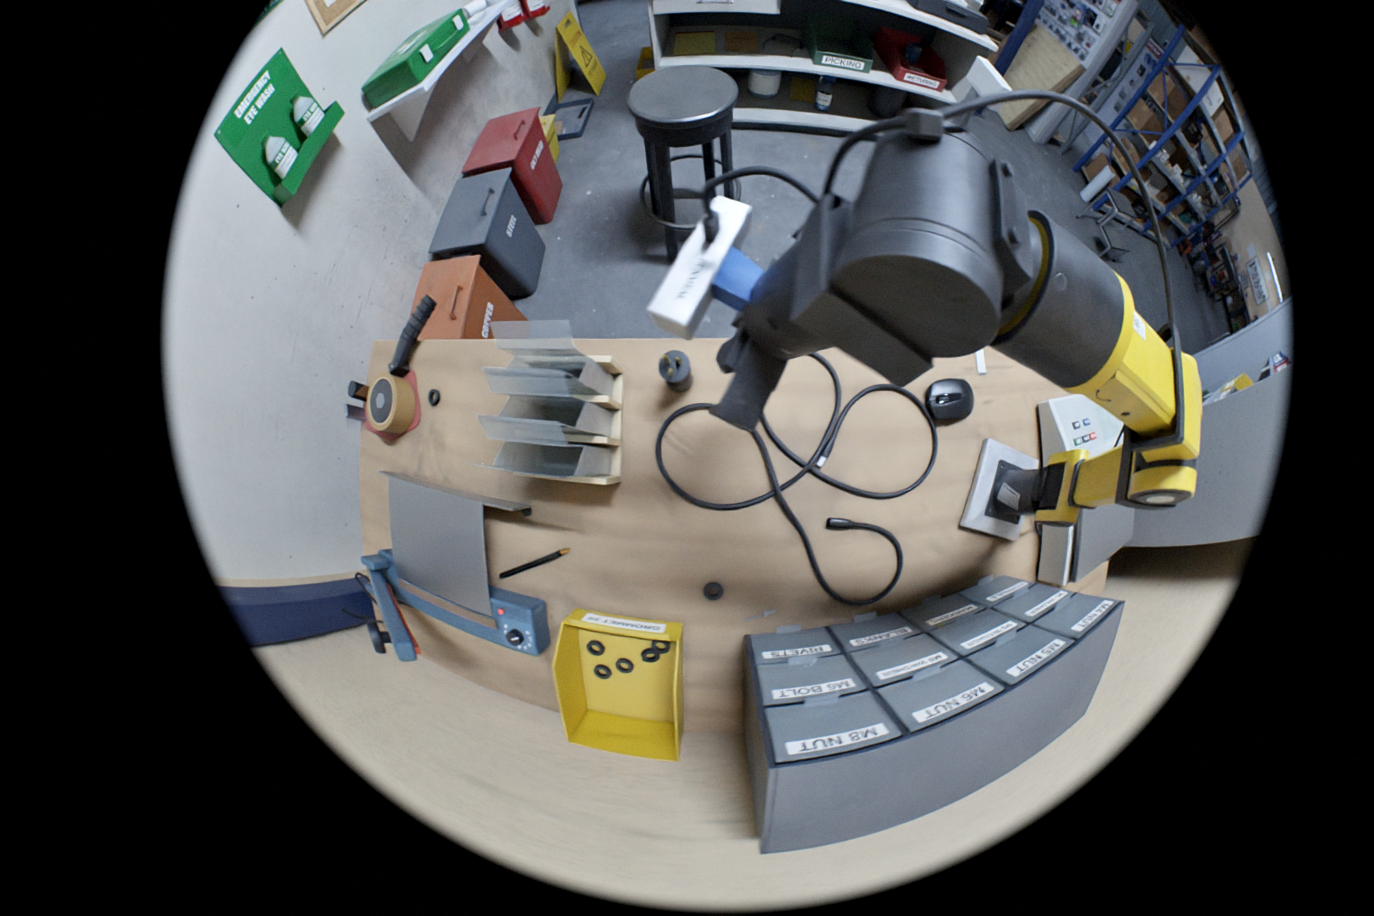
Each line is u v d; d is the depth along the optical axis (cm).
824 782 11.4
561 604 38.0
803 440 46.6
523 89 149.9
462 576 32.7
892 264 8.9
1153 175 127.4
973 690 15.4
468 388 47.1
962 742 11.4
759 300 20.0
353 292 66.4
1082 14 84.8
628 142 179.5
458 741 15.6
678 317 19.7
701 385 48.6
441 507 35.6
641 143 179.2
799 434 46.8
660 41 133.3
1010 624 23.6
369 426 43.2
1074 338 8.4
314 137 33.4
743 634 37.9
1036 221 9.5
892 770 11.2
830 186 15.4
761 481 44.9
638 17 241.0
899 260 8.6
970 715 12.6
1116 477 17.4
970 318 9.1
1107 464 19.8
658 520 42.9
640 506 43.4
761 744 16.4
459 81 96.2
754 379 22.1
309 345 48.6
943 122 9.1
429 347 48.9
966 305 8.7
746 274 21.6
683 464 45.3
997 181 8.7
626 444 45.8
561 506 42.7
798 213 165.6
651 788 19.0
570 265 154.4
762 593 40.0
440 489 37.7
